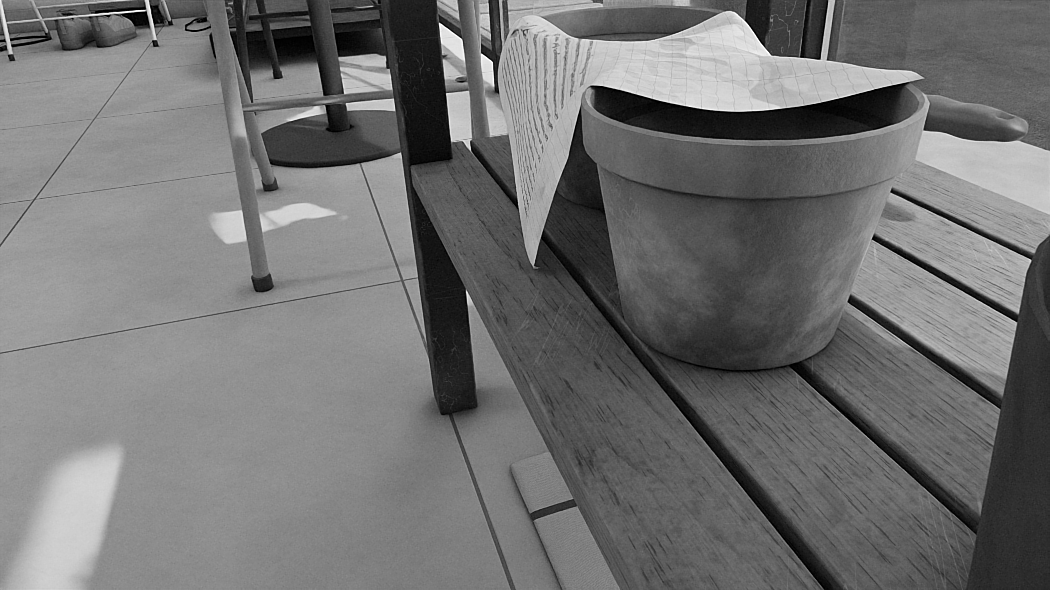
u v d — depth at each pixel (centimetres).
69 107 204.1
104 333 96.3
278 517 66.5
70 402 83.4
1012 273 42.9
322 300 101.1
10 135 182.1
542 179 43.2
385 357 88.1
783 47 70.1
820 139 28.3
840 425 32.1
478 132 105.2
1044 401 16.0
